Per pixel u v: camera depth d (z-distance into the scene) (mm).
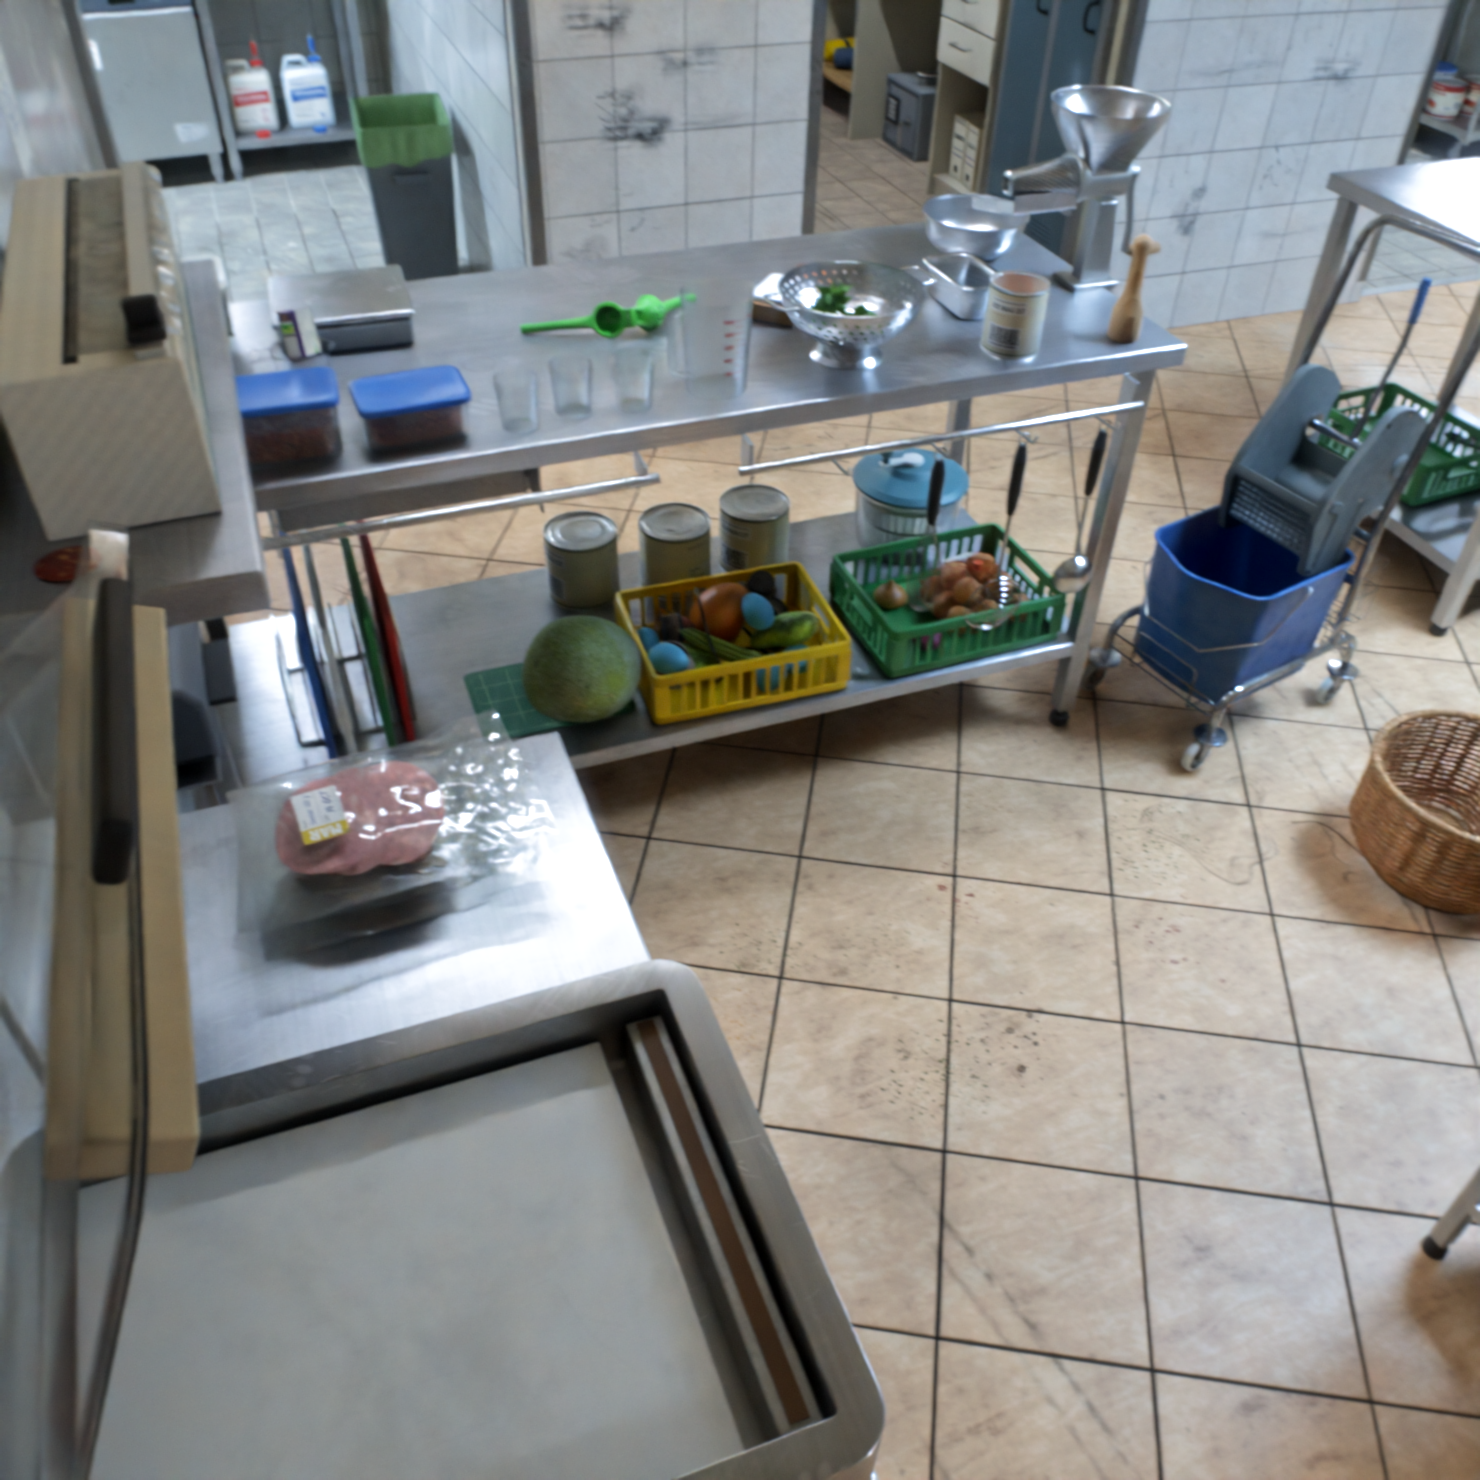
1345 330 4549
